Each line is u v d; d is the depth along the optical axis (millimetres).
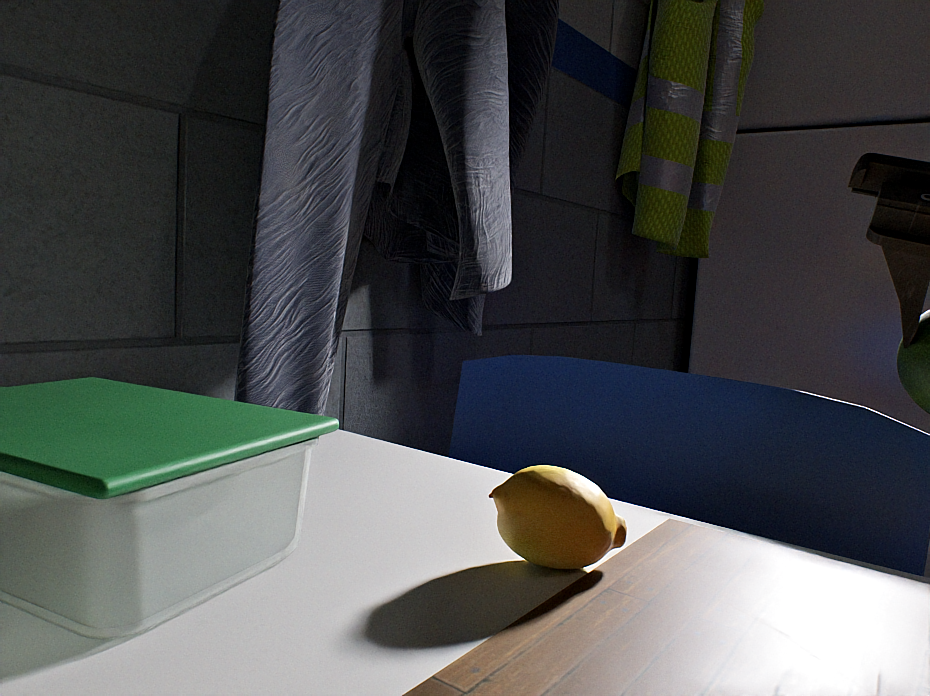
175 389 627
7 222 503
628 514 445
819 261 1433
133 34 560
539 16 781
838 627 302
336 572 334
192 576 320
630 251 1380
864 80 1364
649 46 1265
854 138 1381
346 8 590
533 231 1083
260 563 339
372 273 812
